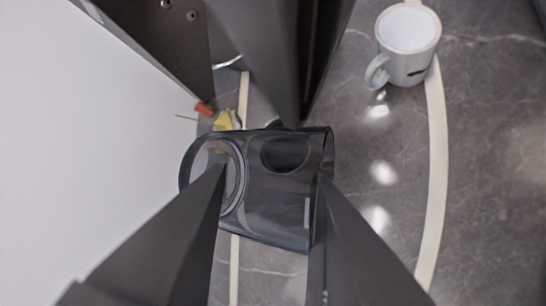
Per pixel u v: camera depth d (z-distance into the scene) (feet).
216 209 0.268
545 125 0.336
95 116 1.106
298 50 0.181
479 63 0.508
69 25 0.843
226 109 1.596
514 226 0.397
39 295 0.691
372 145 0.860
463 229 0.542
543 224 0.321
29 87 0.714
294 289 1.055
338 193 0.260
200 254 0.193
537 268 0.308
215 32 0.838
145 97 1.425
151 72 1.444
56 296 0.778
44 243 0.786
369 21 0.859
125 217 1.297
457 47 0.569
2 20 0.508
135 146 1.380
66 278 0.862
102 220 1.144
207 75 0.337
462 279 0.502
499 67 0.449
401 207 0.743
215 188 0.250
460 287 0.499
